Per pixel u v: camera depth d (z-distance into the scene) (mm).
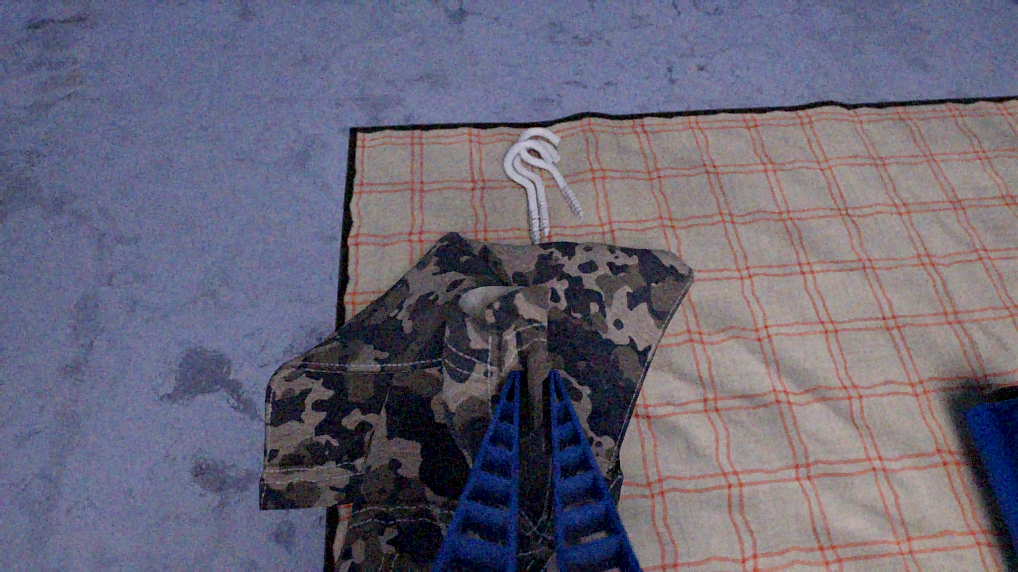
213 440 270
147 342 294
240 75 388
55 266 316
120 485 260
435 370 261
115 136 362
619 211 332
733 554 247
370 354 237
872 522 253
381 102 376
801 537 250
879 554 247
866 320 301
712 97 380
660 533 251
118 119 369
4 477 261
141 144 359
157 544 248
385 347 237
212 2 426
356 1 427
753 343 294
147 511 255
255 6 424
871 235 327
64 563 244
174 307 304
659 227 329
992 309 304
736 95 381
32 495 257
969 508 256
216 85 384
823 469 264
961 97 383
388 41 405
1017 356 291
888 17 422
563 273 284
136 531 251
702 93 382
